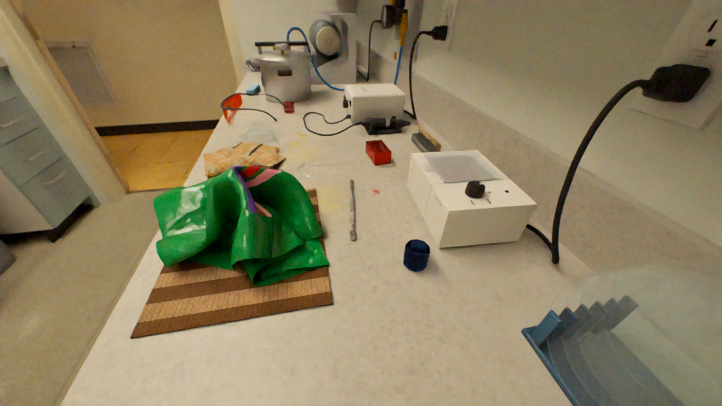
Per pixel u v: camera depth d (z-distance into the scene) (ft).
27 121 4.703
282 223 1.223
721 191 0.800
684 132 0.864
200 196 1.375
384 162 1.871
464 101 1.976
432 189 1.243
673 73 0.796
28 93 4.706
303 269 1.127
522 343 0.904
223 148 1.959
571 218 1.212
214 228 1.068
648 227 0.937
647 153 0.963
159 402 0.767
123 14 7.502
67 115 5.110
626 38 0.985
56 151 5.188
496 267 1.162
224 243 1.225
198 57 8.420
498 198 1.163
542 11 1.299
